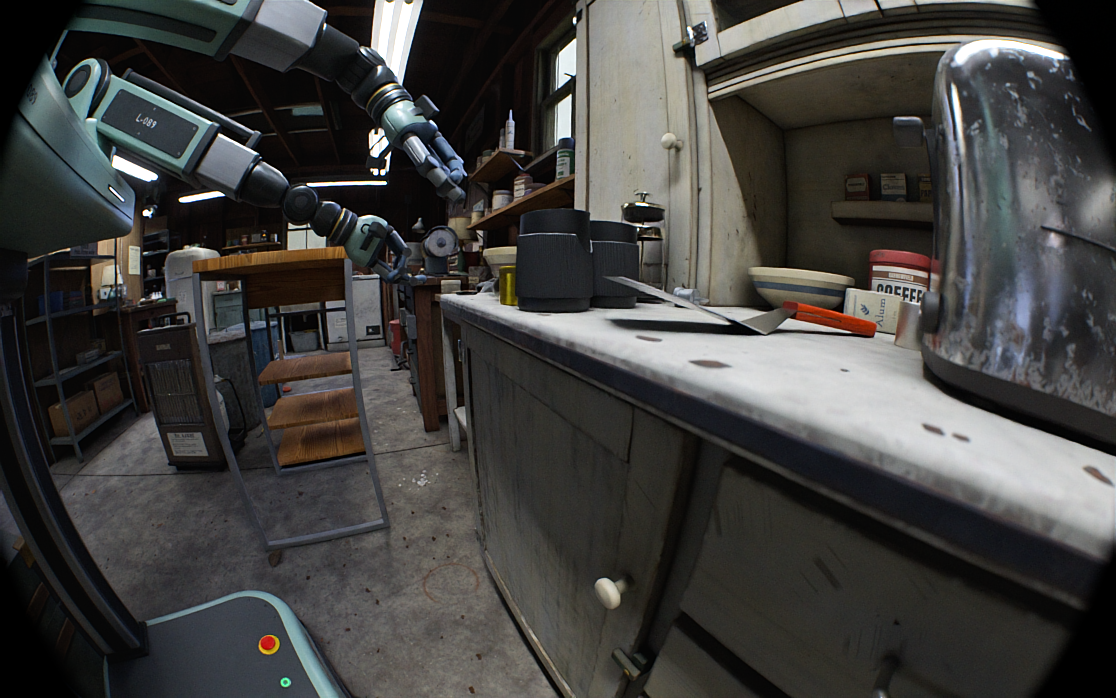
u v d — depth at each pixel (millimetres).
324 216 425
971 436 58
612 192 670
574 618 390
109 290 1229
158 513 718
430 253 1842
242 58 1154
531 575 522
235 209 3235
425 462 1547
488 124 2527
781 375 135
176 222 2710
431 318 1803
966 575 53
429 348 1779
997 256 61
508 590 685
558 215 326
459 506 1243
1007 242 54
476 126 2525
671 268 551
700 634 199
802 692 107
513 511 558
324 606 674
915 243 375
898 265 305
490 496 687
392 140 340
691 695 188
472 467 775
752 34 310
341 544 939
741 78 371
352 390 1760
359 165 3951
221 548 728
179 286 2525
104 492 606
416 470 1471
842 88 334
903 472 68
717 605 178
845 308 350
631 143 596
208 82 1632
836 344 220
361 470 1414
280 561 782
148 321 1846
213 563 651
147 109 159
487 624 729
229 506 947
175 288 2496
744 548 164
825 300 409
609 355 203
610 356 202
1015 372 56
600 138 676
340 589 752
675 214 525
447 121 3786
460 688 528
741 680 150
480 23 1626
